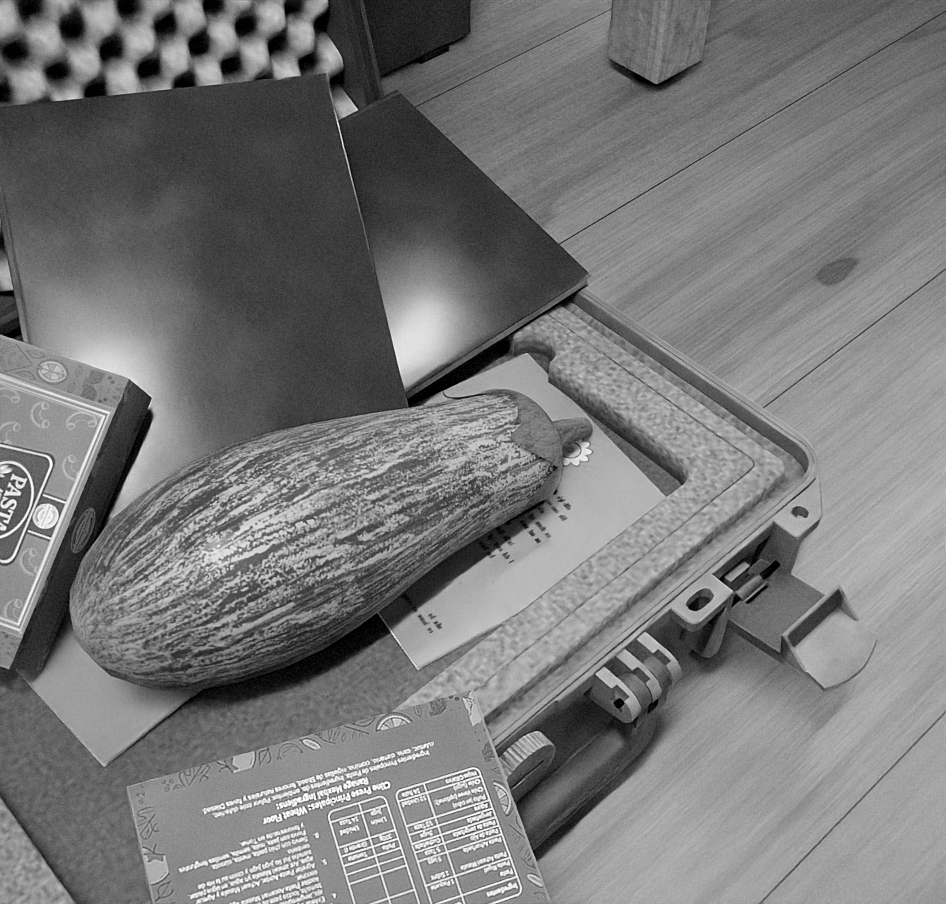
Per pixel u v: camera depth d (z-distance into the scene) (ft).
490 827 1.468
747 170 2.972
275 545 1.615
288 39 2.314
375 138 2.335
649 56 3.109
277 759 1.463
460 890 1.425
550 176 2.958
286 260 2.006
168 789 1.422
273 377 1.954
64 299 1.908
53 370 1.745
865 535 2.250
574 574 1.842
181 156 2.009
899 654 2.085
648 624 1.778
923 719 2.004
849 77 3.236
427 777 1.485
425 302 2.153
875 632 2.113
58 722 1.740
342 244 2.035
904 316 2.633
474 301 2.165
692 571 1.831
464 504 1.768
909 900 1.810
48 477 1.716
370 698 1.764
